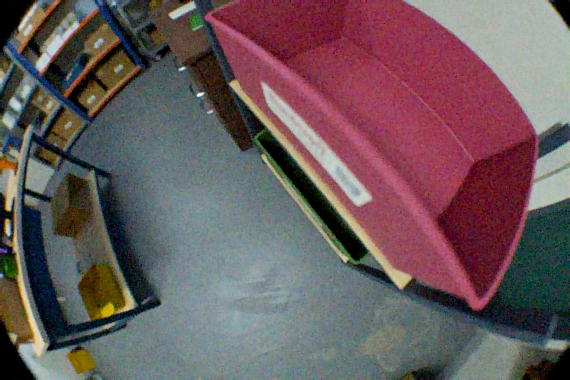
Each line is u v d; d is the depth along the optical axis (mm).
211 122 1257
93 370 616
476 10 168
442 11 251
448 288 173
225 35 271
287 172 986
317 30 461
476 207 278
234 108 797
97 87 1211
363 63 503
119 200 1131
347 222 402
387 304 909
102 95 1331
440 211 377
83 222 859
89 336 487
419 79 424
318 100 189
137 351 806
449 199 384
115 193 1148
